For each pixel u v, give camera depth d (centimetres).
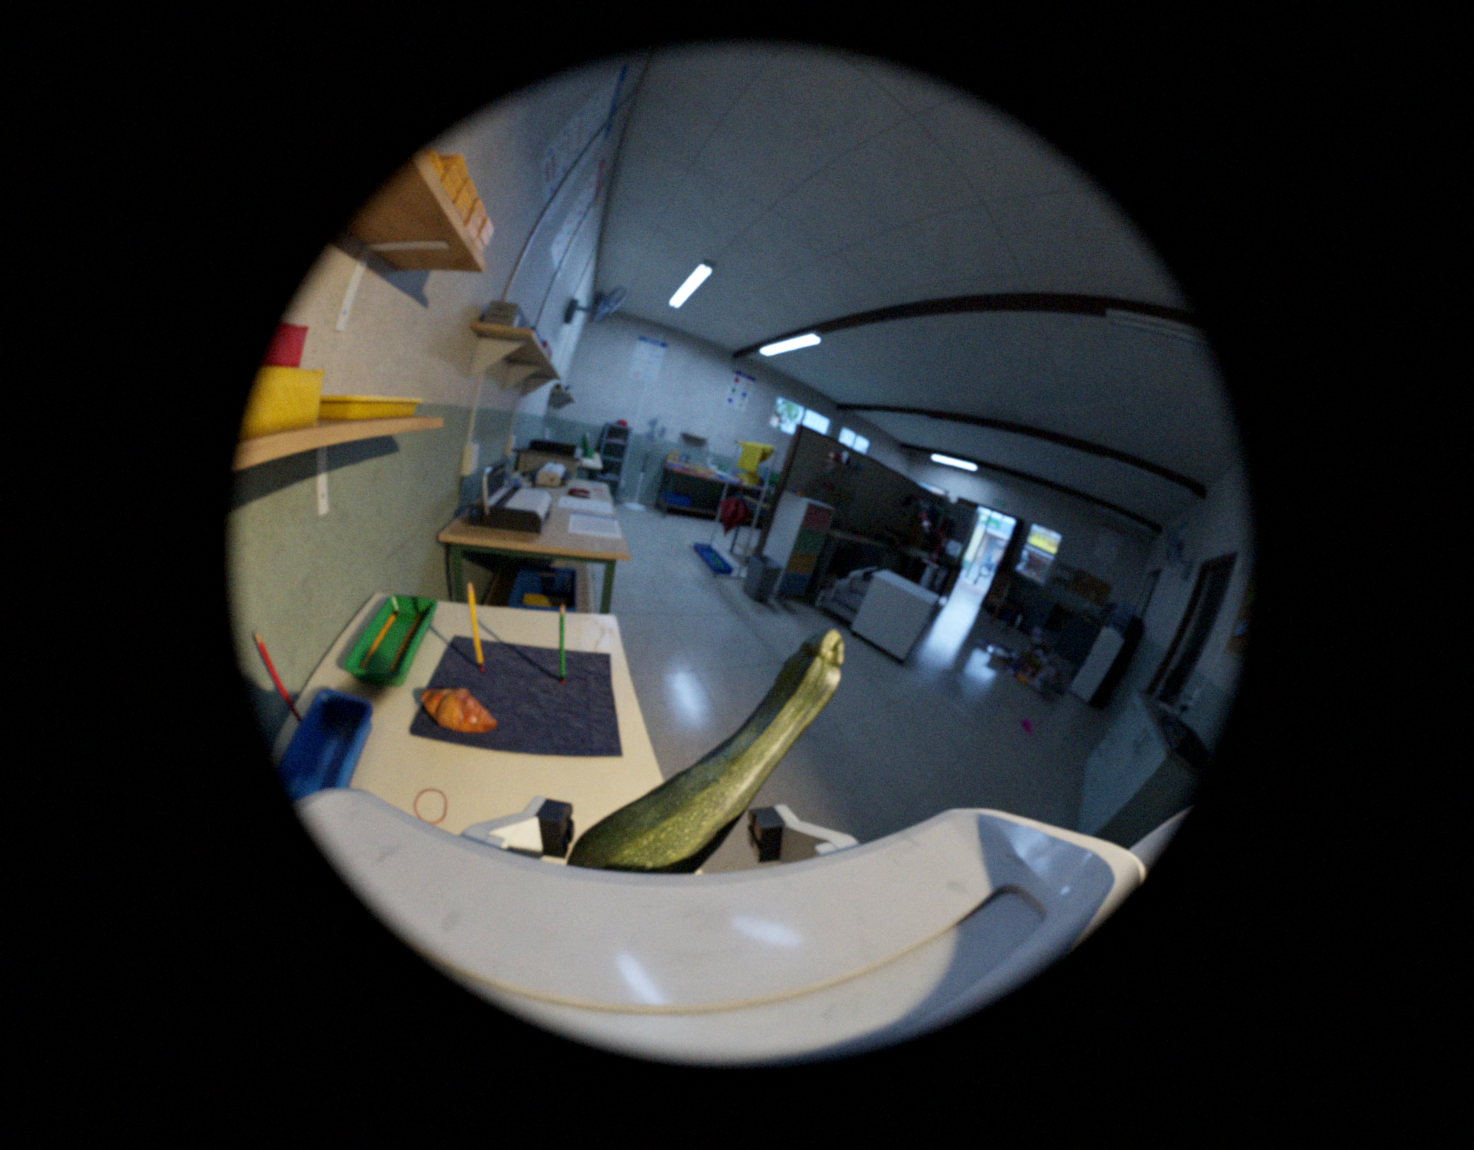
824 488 327.3
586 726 37.0
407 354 33.3
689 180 108.3
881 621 246.7
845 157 70.6
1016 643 373.2
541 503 102.3
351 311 12.9
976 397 299.9
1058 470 349.3
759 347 399.4
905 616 232.3
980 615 472.6
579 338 335.3
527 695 37.3
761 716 13.2
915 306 185.1
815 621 274.9
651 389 443.2
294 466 12.3
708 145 76.5
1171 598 129.3
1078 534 401.6
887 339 269.9
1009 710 190.2
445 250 18.4
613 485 477.4
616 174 96.2
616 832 7.1
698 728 128.6
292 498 12.9
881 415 508.0
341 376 17.1
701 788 9.3
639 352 409.5
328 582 22.4
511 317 63.5
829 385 508.7
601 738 36.1
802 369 470.2
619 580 240.7
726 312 323.6
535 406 198.1
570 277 149.4
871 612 253.1
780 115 50.6
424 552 63.3
